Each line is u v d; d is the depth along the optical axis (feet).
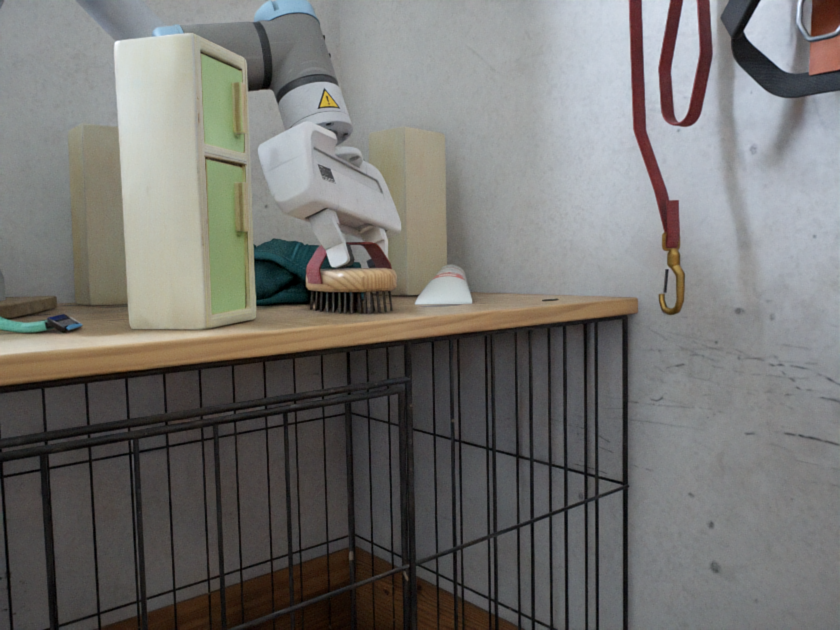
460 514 3.415
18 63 3.040
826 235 2.190
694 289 2.525
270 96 3.779
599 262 2.818
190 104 1.704
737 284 2.408
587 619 2.887
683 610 2.636
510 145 3.128
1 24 2.995
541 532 3.133
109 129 2.820
